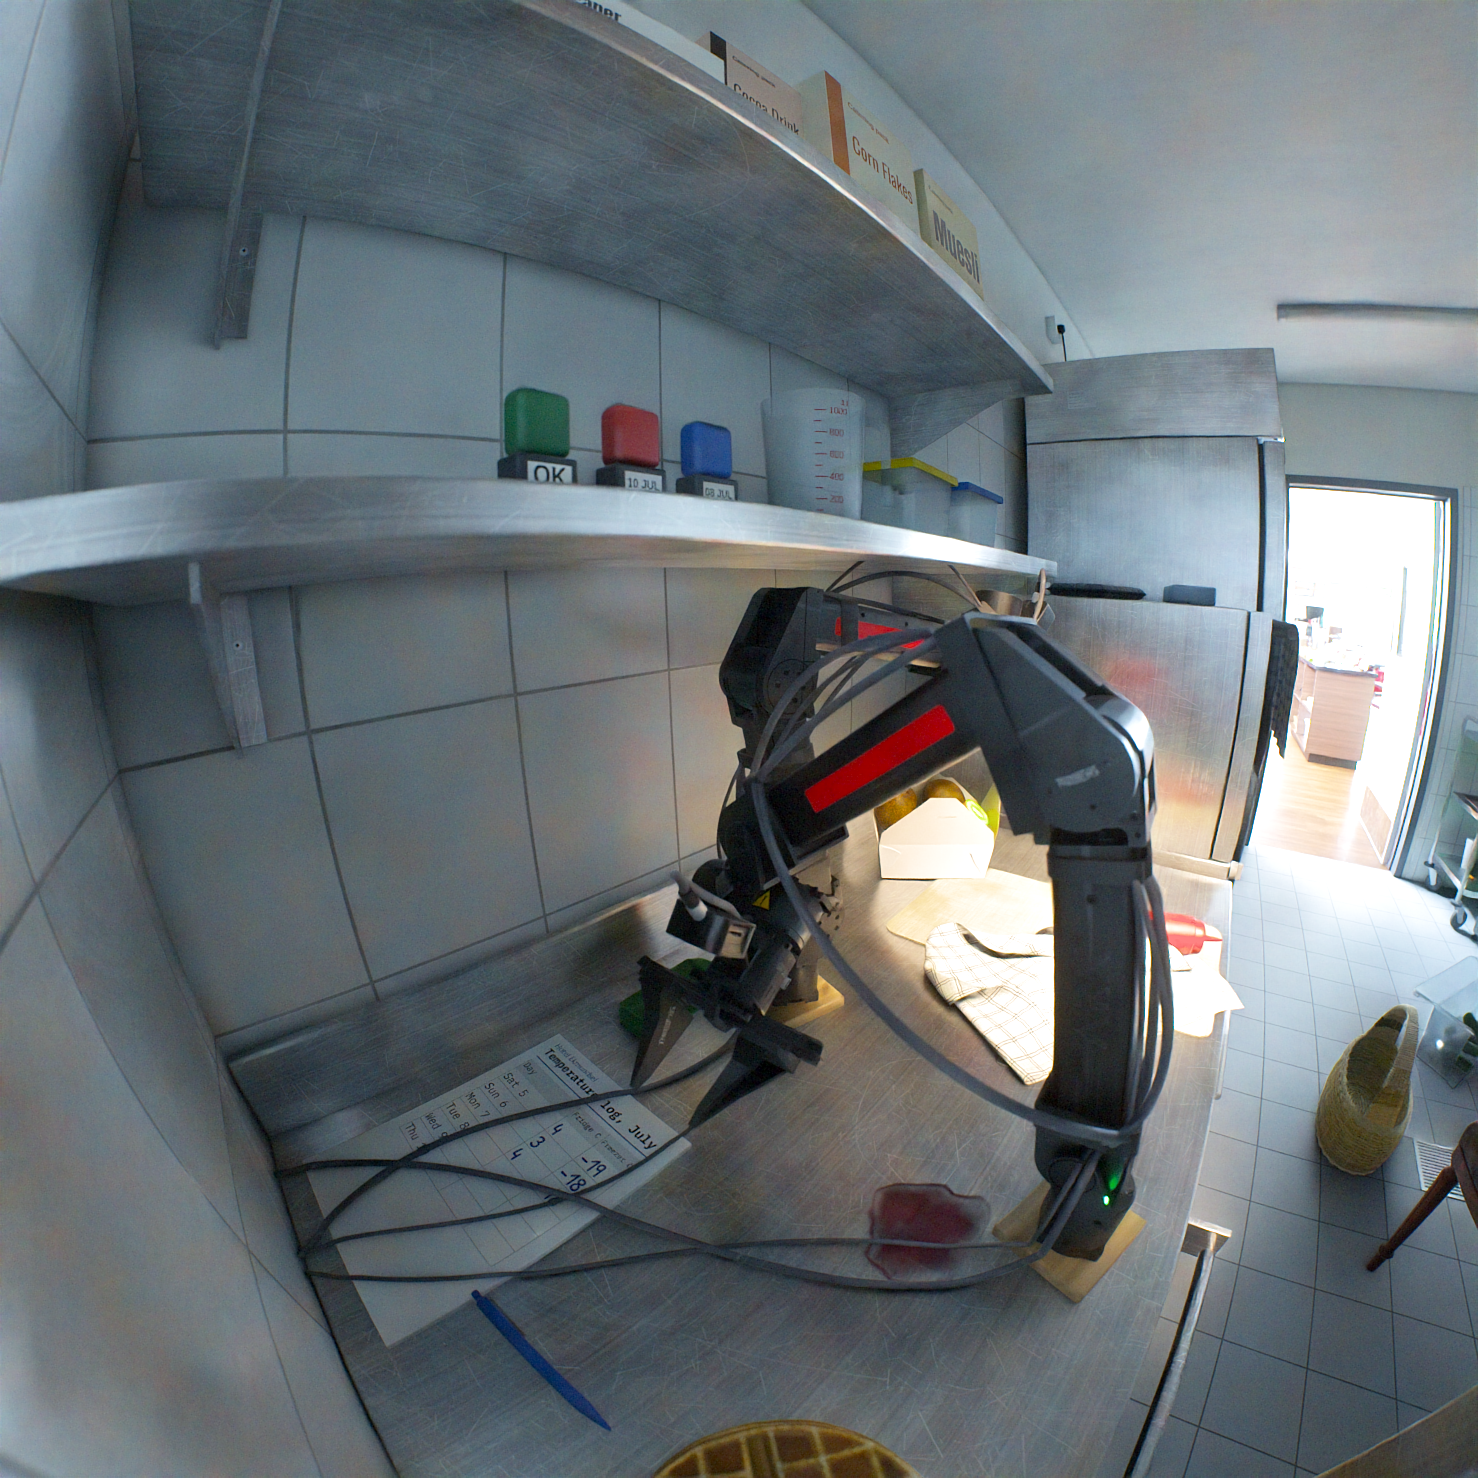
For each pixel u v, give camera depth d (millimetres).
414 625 472
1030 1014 552
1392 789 2160
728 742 788
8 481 135
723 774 790
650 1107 487
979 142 1023
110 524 131
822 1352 257
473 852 544
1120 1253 276
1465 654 1598
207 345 294
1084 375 1287
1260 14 375
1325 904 1929
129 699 306
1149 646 859
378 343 394
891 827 884
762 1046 357
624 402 586
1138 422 1224
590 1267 320
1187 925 613
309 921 429
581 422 554
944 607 977
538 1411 209
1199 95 634
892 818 952
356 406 395
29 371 137
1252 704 751
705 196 389
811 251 482
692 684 726
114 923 223
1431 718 1787
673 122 292
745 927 384
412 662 476
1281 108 562
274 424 351
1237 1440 363
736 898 466
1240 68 514
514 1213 355
